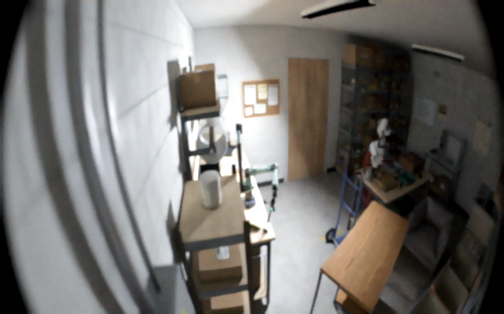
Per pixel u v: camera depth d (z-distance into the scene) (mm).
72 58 180
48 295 113
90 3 246
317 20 2547
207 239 899
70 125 225
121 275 345
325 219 3225
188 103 1323
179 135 1331
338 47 3612
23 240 90
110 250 322
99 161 253
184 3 1438
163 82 937
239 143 1840
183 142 1323
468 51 1100
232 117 3605
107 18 331
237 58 3301
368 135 4082
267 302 2066
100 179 253
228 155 3109
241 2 1691
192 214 1048
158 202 726
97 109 321
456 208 2582
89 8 246
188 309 553
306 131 4030
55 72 173
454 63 2323
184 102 1316
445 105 2822
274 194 1791
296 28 3338
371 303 973
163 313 407
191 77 1273
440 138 3093
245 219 1008
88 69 276
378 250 1314
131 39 500
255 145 3871
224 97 2863
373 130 3908
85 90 211
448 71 2557
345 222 3096
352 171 4065
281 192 3984
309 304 2023
